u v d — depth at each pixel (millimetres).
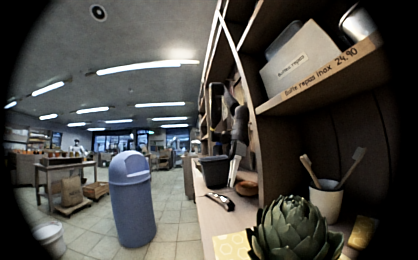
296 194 219
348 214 72
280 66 188
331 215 84
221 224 179
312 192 131
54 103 1451
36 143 1627
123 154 807
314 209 64
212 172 420
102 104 2278
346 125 131
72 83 1163
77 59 799
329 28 110
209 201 290
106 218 801
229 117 912
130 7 522
